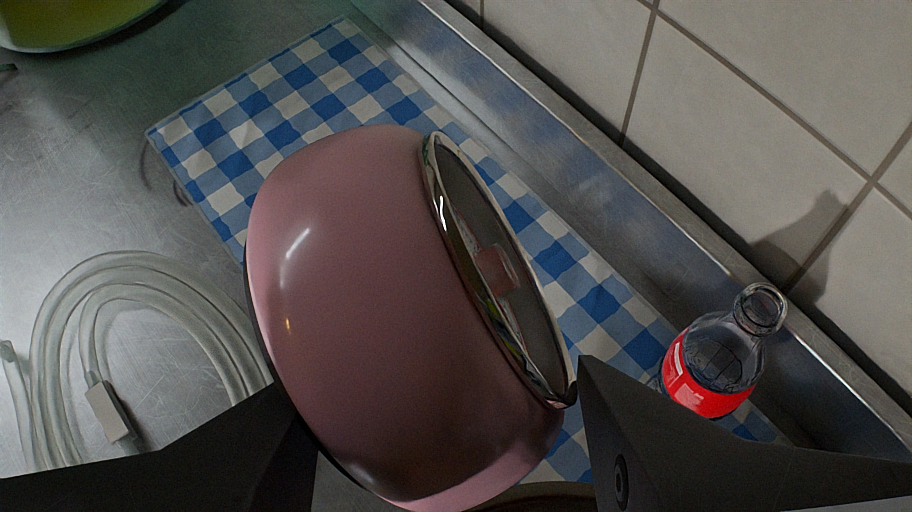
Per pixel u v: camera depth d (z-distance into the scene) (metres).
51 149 0.584
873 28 0.278
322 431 0.105
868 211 0.342
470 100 0.579
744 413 0.466
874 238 0.349
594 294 0.511
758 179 0.399
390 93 0.603
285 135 0.582
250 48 0.634
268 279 0.105
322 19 0.650
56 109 0.607
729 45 0.355
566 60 0.485
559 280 0.516
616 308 0.505
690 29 0.372
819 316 0.423
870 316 0.384
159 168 0.570
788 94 0.342
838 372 0.397
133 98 0.609
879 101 0.298
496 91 0.534
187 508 0.080
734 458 0.092
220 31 0.647
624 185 0.468
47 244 0.537
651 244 0.484
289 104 0.599
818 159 0.351
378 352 0.100
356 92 0.604
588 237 0.534
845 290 0.390
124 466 0.089
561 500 0.381
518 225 0.539
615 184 0.477
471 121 0.588
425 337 0.101
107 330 0.500
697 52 0.378
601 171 0.481
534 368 0.110
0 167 0.576
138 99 0.608
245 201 0.552
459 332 0.102
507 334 0.106
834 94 0.318
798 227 0.394
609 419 0.110
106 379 0.482
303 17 0.652
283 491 0.099
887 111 0.297
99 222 0.546
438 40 0.559
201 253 0.531
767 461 0.090
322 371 0.101
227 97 0.604
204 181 0.562
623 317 0.502
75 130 0.593
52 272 0.524
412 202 0.108
